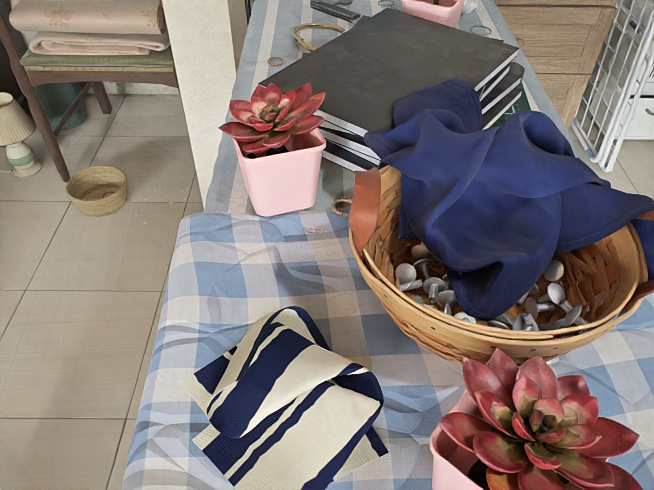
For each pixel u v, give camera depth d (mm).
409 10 662
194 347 370
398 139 406
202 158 1532
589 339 300
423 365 363
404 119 448
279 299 403
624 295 313
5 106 1750
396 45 573
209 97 1393
